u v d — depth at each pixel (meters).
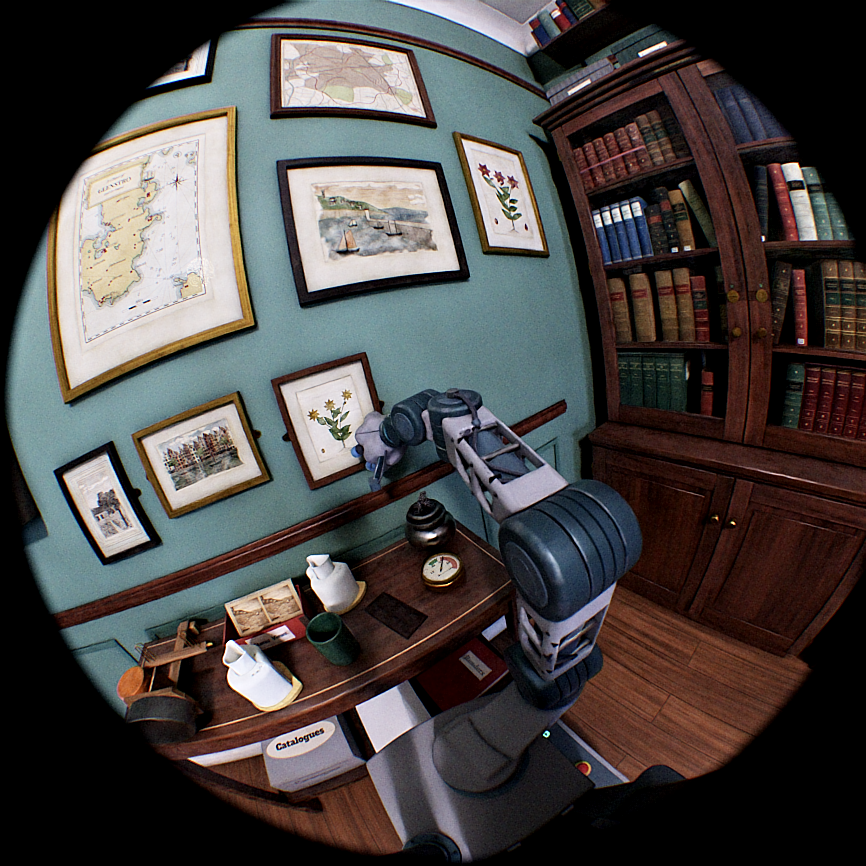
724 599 0.605
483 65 0.626
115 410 0.336
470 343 0.788
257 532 0.538
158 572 0.395
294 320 0.536
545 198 0.891
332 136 0.475
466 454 0.286
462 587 0.522
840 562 0.240
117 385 0.334
